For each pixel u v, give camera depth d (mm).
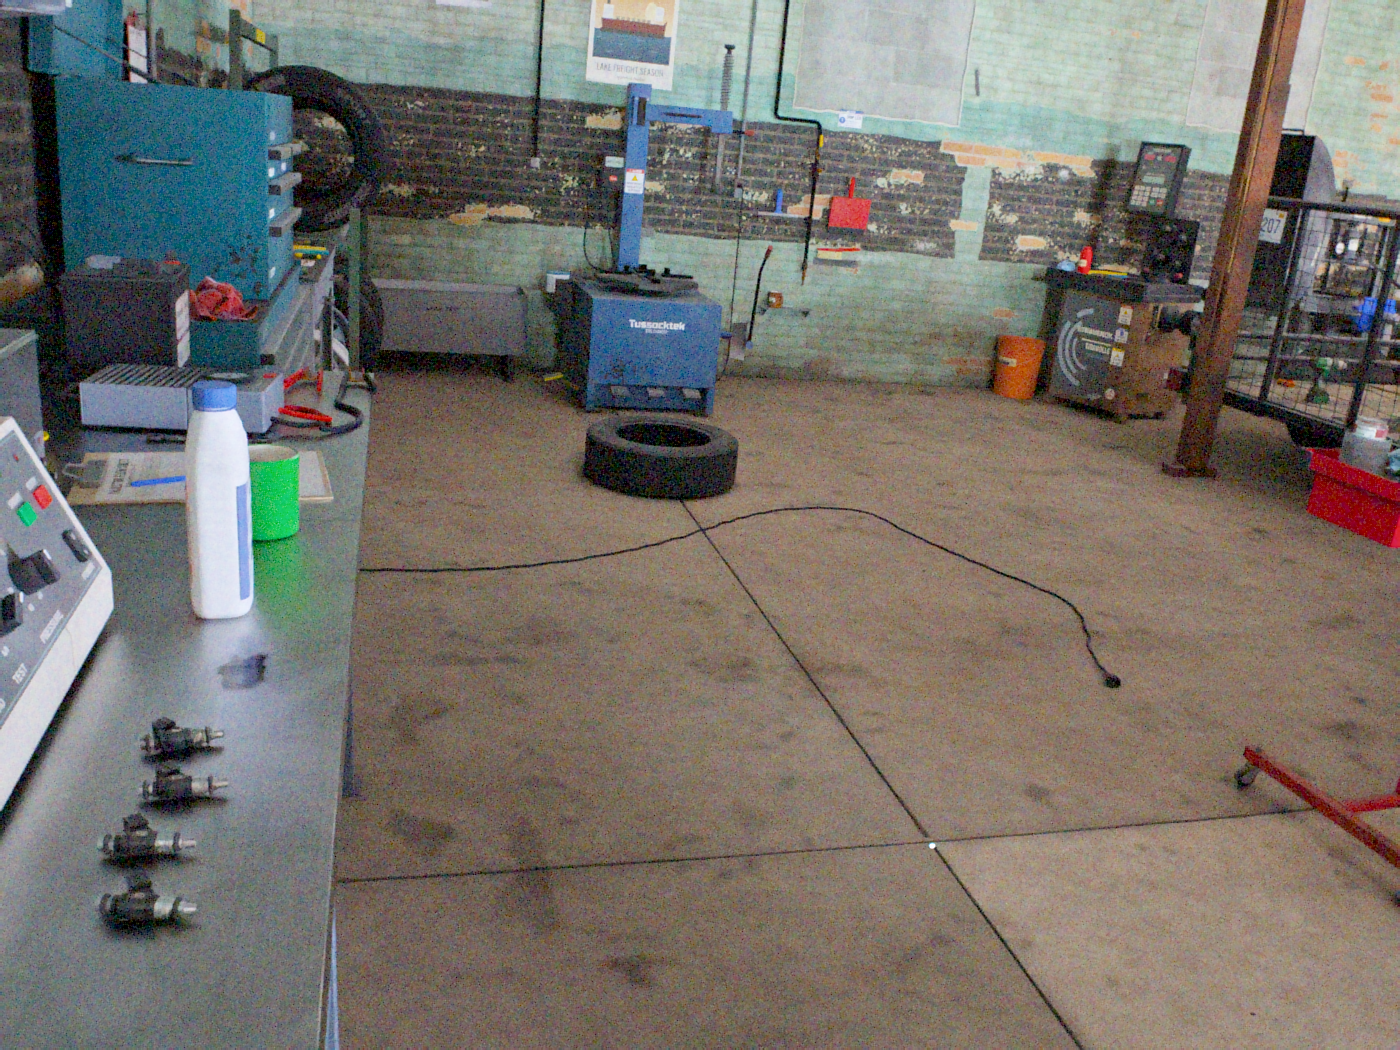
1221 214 7804
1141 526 4965
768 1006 1961
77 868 744
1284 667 3605
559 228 6748
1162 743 3033
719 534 4330
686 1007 1941
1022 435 6472
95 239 2457
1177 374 6235
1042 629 3725
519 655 3182
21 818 789
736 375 7316
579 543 4091
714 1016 1926
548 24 6366
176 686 991
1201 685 3415
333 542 1359
